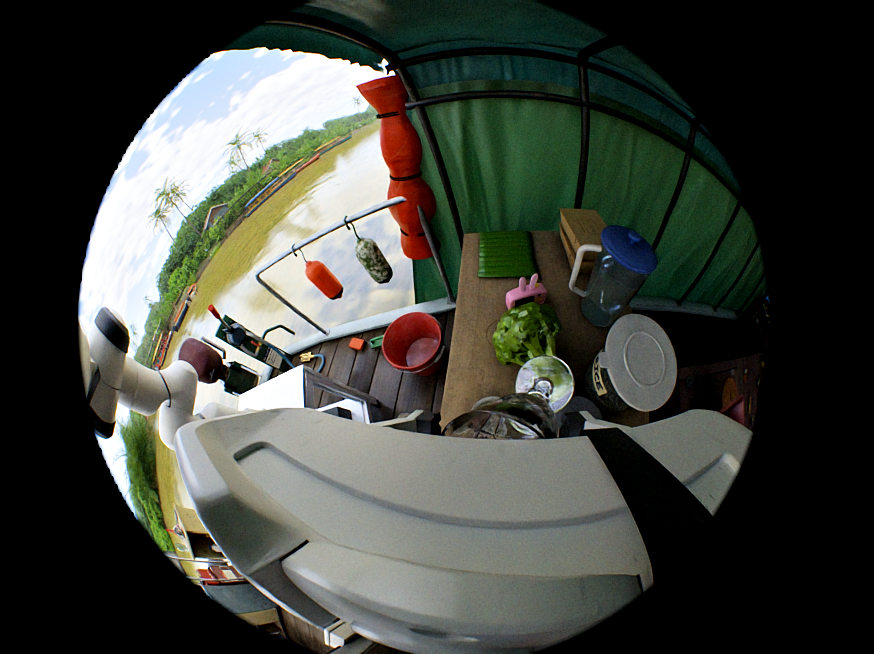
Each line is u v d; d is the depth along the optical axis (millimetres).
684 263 481
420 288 1284
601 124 240
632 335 218
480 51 154
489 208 672
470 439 63
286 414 77
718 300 407
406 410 981
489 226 782
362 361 1201
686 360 526
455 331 487
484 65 213
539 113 304
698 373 307
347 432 68
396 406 1006
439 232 834
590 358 353
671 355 173
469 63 216
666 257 518
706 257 300
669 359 173
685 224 301
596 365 276
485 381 409
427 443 61
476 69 232
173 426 206
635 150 246
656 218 403
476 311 495
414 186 600
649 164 248
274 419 69
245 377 1343
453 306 1135
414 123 414
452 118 384
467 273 561
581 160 360
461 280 555
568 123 294
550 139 367
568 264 474
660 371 175
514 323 307
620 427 56
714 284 386
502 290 501
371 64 191
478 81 262
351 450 55
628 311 357
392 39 118
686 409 293
